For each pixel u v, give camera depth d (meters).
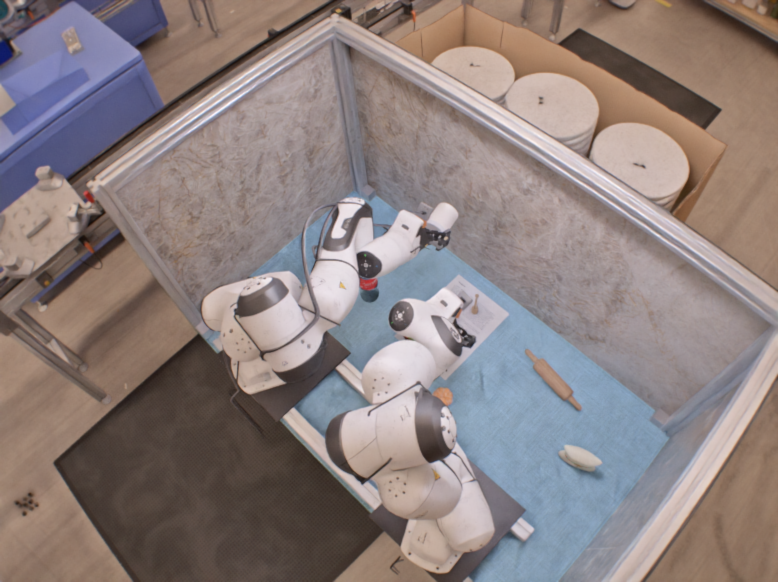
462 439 1.625
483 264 1.822
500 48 2.294
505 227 1.585
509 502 1.488
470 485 1.155
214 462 2.330
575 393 1.671
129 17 3.457
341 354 1.720
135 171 1.263
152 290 2.762
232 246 1.762
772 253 2.687
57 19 2.526
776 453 2.210
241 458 2.335
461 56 2.274
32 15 2.618
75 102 2.210
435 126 1.499
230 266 1.815
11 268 1.675
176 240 1.560
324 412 1.684
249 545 2.162
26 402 2.499
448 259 1.915
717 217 2.807
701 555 2.044
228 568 2.119
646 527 0.847
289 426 1.668
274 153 1.644
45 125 2.165
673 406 1.540
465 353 1.752
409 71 1.346
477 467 1.539
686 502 0.838
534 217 1.453
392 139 1.707
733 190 2.887
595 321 1.562
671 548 2.070
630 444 1.587
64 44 2.405
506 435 1.624
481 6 3.725
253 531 2.188
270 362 1.125
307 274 1.146
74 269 2.851
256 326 1.087
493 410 1.661
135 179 1.324
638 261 1.265
